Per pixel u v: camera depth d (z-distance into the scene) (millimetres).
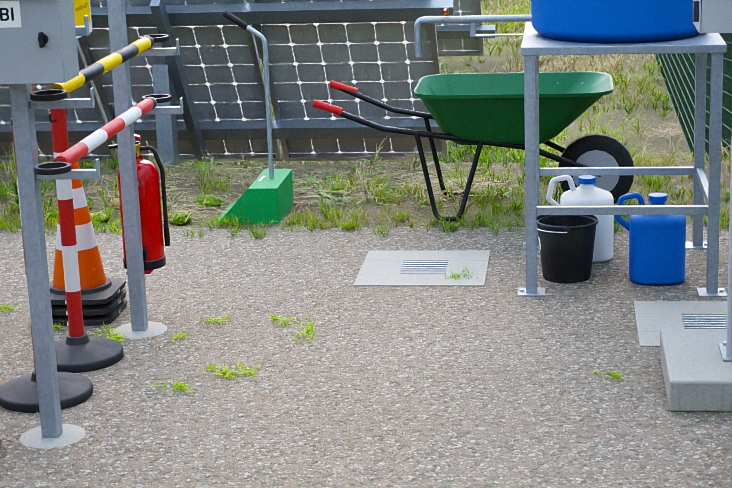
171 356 5291
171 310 5799
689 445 4389
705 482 4142
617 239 6553
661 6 5561
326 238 6732
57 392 4594
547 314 5596
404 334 5434
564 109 6735
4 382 5093
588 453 4361
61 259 5677
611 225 6199
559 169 6385
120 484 4263
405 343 5339
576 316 5562
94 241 5711
